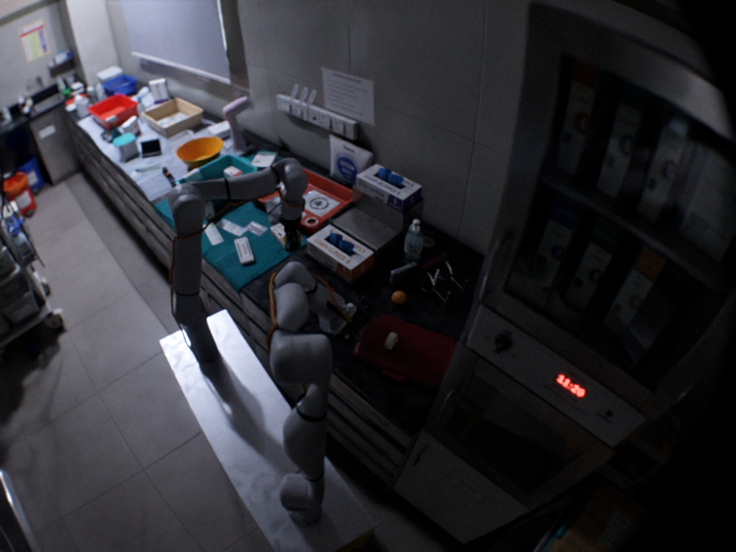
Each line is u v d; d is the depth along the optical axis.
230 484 1.759
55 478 1.742
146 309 2.669
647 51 0.273
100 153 2.883
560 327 0.562
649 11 0.610
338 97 1.817
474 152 1.397
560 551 0.631
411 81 1.458
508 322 0.655
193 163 2.185
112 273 2.961
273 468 1.209
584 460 0.597
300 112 2.032
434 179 1.623
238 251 1.727
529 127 0.463
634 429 0.485
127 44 3.529
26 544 1.304
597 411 0.539
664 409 0.402
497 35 1.075
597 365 0.513
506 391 0.730
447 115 1.411
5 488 1.541
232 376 1.495
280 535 1.026
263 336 1.806
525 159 0.492
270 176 1.170
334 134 1.975
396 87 1.531
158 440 1.956
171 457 1.879
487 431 0.991
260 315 1.688
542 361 0.619
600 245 0.536
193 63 2.575
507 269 0.607
